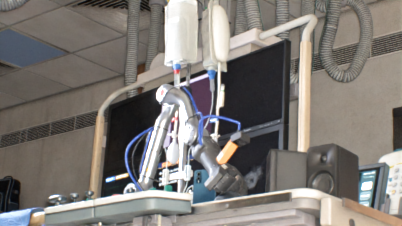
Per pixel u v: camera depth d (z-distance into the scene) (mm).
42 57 7359
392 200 2893
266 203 2443
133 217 2669
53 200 2807
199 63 4453
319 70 6277
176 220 2698
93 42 7024
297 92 4008
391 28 5987
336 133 6040
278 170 2709
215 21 3625
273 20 6473
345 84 6104
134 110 4730
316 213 2468
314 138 6148
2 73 7751
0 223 3276
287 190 2457
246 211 2532
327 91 6186
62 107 8066
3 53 7327
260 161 3904
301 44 3838
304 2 4974
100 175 7479
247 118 4039
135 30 5387
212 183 2727
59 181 7805
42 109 8250
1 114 8649
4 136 8546
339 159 2642
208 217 2618
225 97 4192
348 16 6247
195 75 4402
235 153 4041
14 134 8421
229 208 2523
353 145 5926
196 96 4360
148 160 3107
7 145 8447
